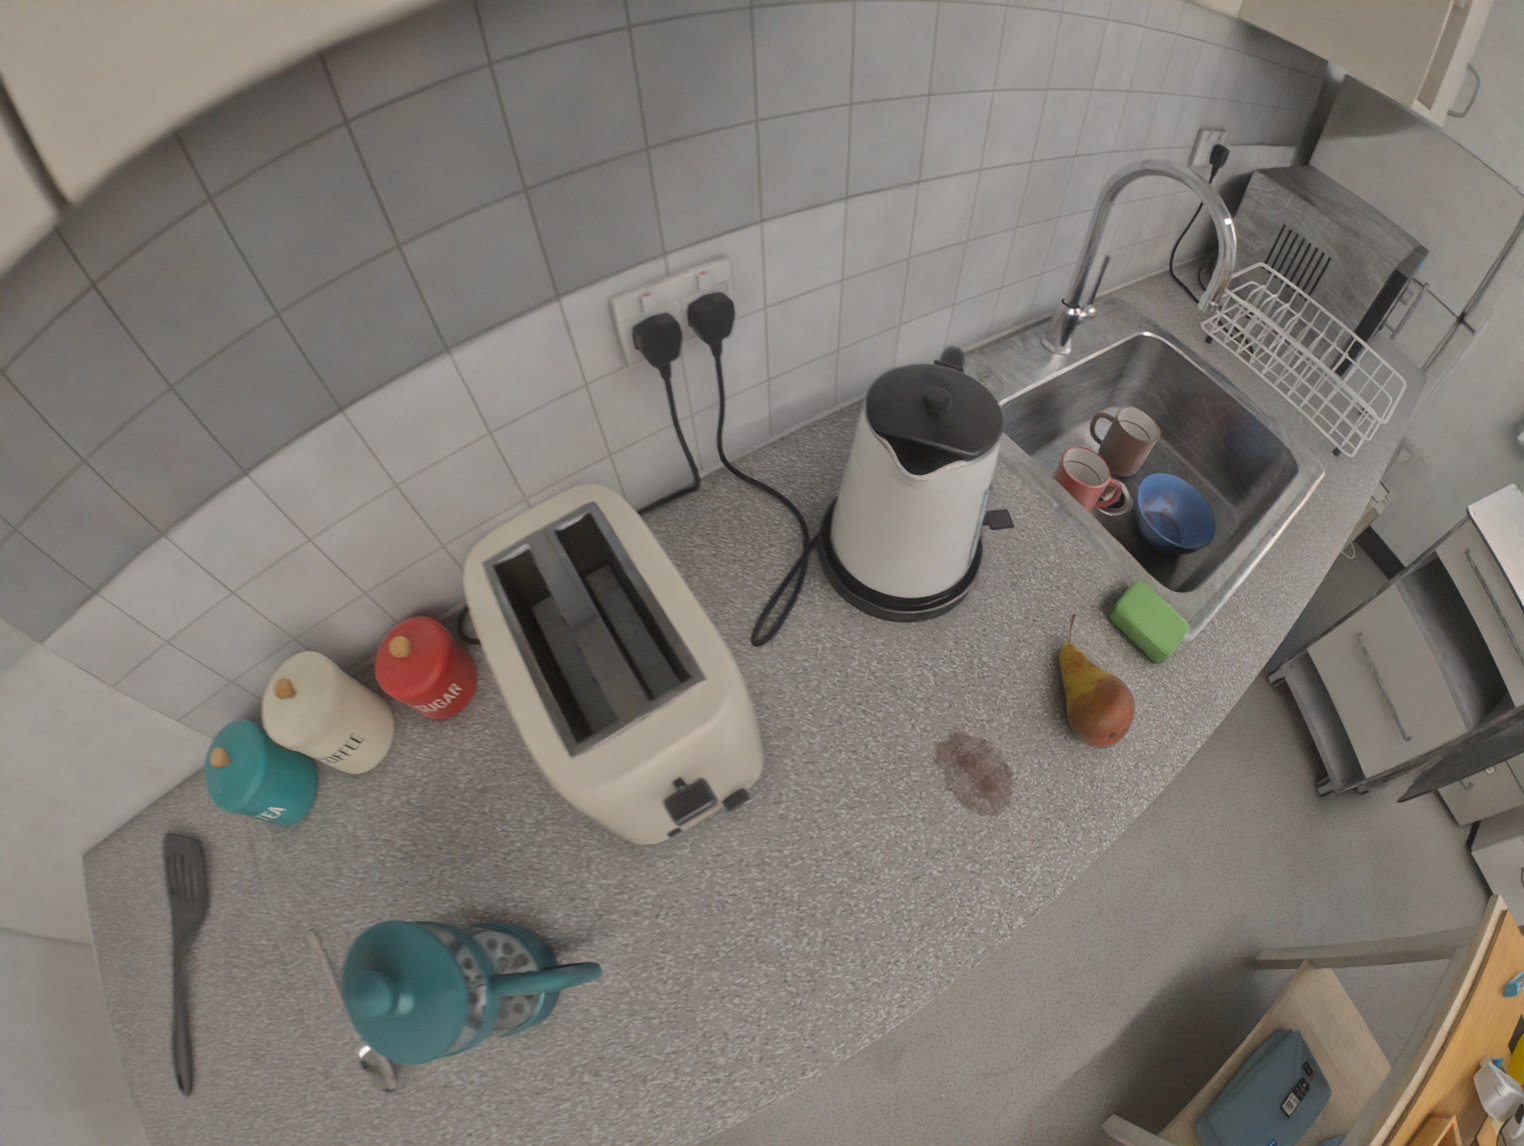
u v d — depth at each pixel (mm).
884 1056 1082
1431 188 657
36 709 328
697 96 371
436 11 228
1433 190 655
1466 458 1151
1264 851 1222
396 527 518
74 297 195
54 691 338
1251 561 642
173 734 487
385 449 452
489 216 363
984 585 643
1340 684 1167
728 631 626
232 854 494
